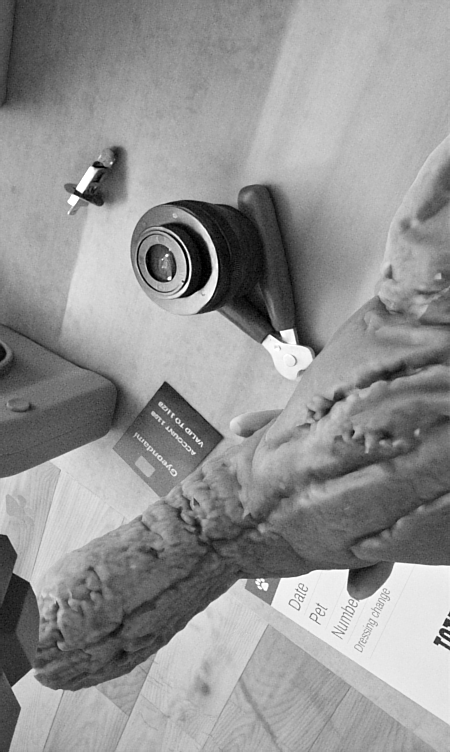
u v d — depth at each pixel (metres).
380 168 0.454
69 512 2.066
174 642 2.007
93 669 0.277
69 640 0.271
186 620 0.287
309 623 0.599
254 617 1.822
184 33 0.494
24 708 2.509
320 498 0.253
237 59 0.480
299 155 0.478
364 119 0.450
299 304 0.513
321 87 0.457
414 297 0.243
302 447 0.255
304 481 0.257
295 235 0.498
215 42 0.484
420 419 0.238
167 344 0.585
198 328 0.564
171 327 0.578
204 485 0.297
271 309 0.507
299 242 0.498
